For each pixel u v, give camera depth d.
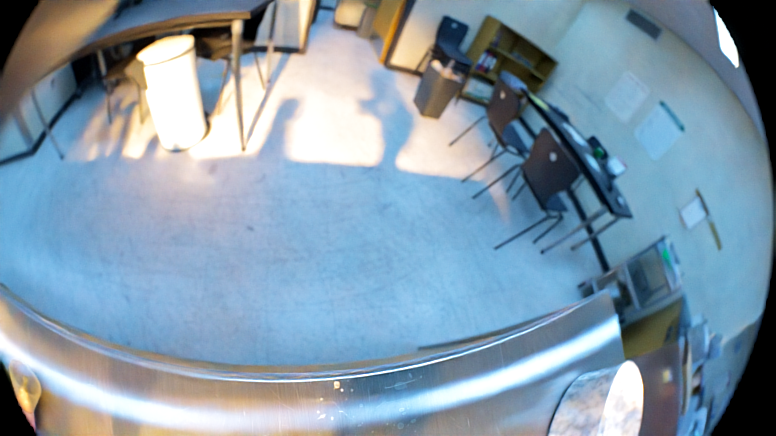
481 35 2.196
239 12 0.648
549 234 1.891
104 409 0.068
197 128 1.243
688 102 0.699
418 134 2.023
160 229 0.966
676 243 1.064
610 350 0.261
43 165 0.650
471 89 2.725
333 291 1.112
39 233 0.501
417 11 2.040
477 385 0.192
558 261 1.739
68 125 0.919
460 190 1.780
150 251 0.890
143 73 0.719
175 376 0.124
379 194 1.516
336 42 2.870
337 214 1.348
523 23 2.059
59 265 0.552
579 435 0.124
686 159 0.899
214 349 0.797
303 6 1.846
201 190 1.161
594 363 0.238
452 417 0.169
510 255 1.583
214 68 1.834
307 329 0.981
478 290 1.346
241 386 0.142
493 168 2.126
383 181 1.587
